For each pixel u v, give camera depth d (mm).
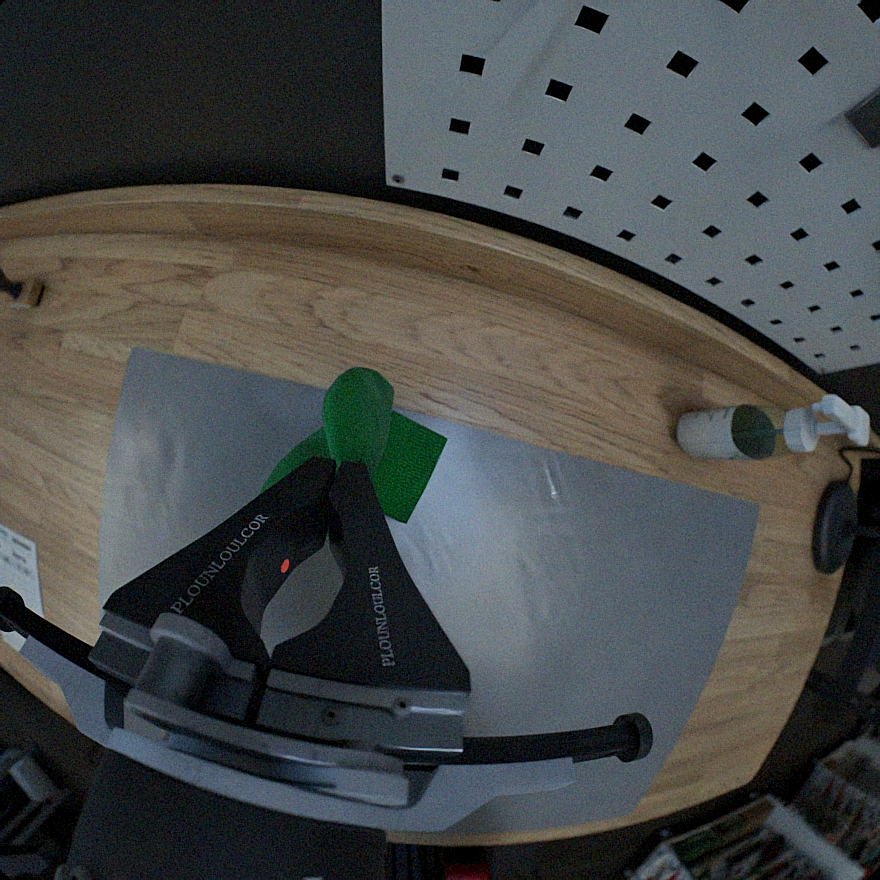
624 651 284
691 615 292
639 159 126
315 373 269
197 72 112
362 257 277
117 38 68
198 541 81
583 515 284
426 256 256
